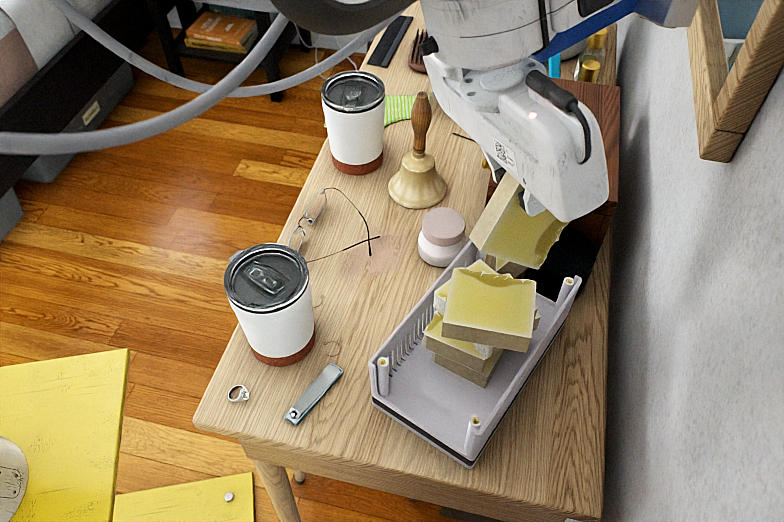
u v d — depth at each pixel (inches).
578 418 25.73
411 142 36.83
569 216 16.08
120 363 32.18
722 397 16.59
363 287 30.05
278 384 26.76
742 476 14.63
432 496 27.99
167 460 54.82
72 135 9.36
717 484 15.90
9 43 64.23
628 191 34.05
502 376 25.92
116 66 79.24
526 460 24.61
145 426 56.85
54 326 63.77
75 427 29.96
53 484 28.22
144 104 87.24
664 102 29.53
